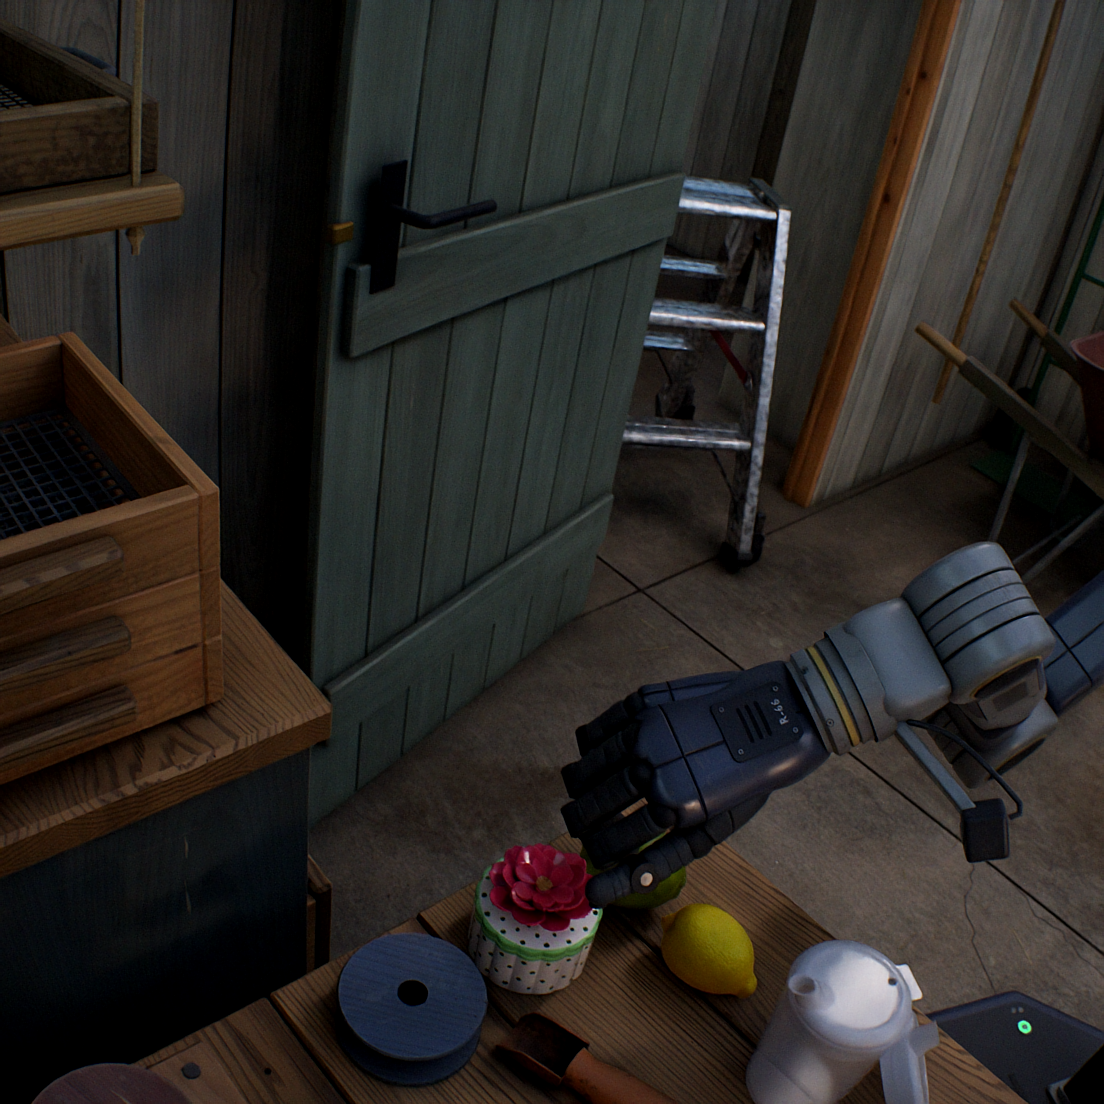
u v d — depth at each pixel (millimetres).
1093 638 795
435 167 1220
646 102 1537
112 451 621
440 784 1836
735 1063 640
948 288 2659
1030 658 531
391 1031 588
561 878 662
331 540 1396
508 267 1412
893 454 2959
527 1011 653
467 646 1875
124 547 519
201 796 616
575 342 1701
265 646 678
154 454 568
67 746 536
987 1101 630
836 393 2577
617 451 2032
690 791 536
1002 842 512
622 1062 631
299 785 672
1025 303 3062
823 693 547
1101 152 2867
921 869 1824
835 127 2580
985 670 527
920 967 1650
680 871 705
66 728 531
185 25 1101
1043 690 693
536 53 1268
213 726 616
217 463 1476
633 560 2455
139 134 403
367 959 625
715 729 551
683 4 1492
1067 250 3055
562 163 1433
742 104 3797
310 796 1650
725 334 3607
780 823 1873
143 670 569
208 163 1220
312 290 1425
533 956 637
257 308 1382
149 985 679
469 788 1838
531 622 2059
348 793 1751
